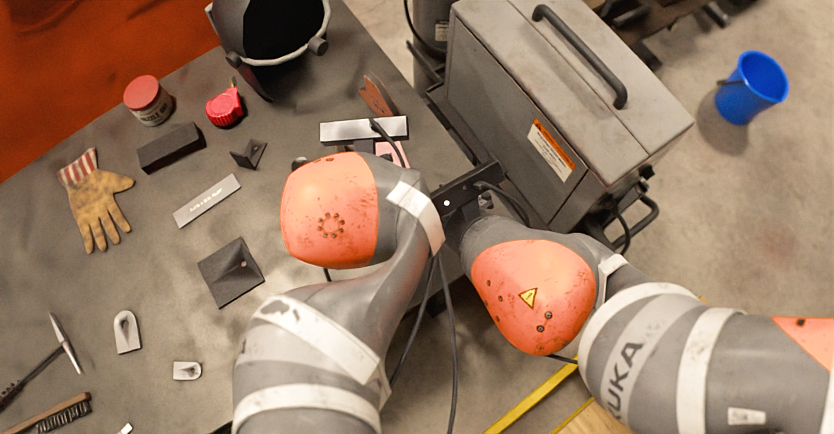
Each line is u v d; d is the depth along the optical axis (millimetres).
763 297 1760
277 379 360
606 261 563
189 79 1035
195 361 821
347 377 381
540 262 528
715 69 2159
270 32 1046
